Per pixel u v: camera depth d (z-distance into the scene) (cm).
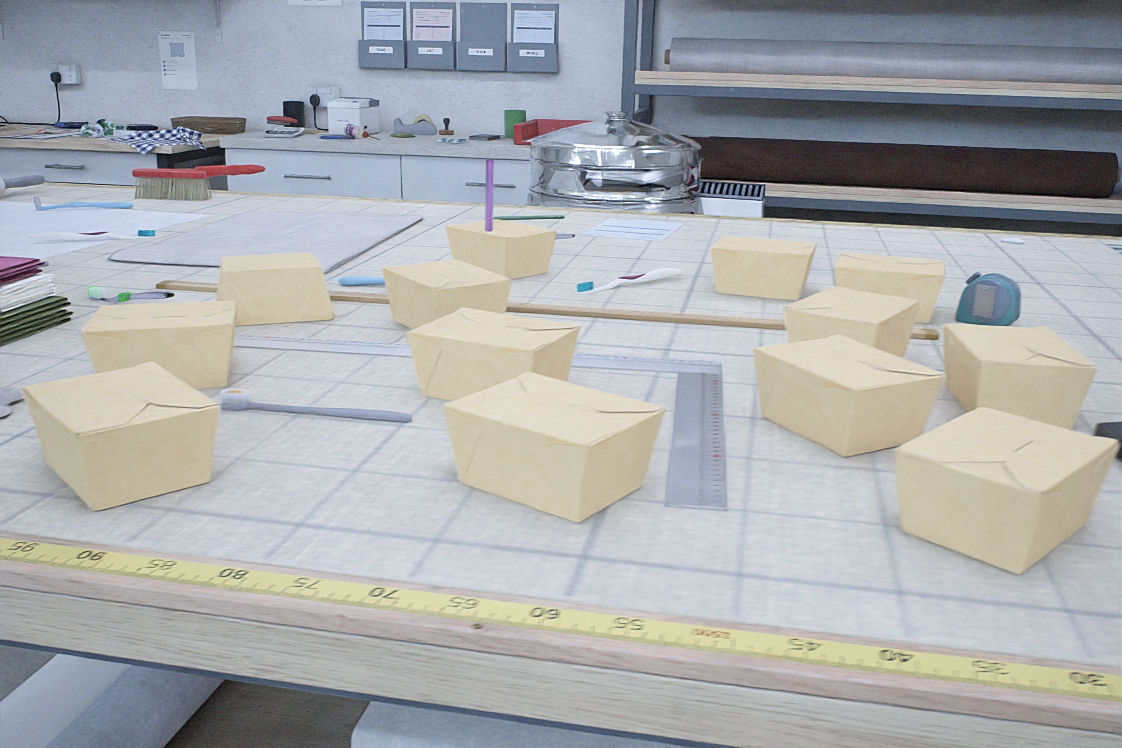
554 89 373.5
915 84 306.5
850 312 105.9
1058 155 322.9
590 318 126.8
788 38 352.9
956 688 54.3
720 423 91.6
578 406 76.4
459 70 378.3
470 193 341.3
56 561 65.3
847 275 128.3
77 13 401.3
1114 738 53.0
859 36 348.2
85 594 63.6
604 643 57.8
